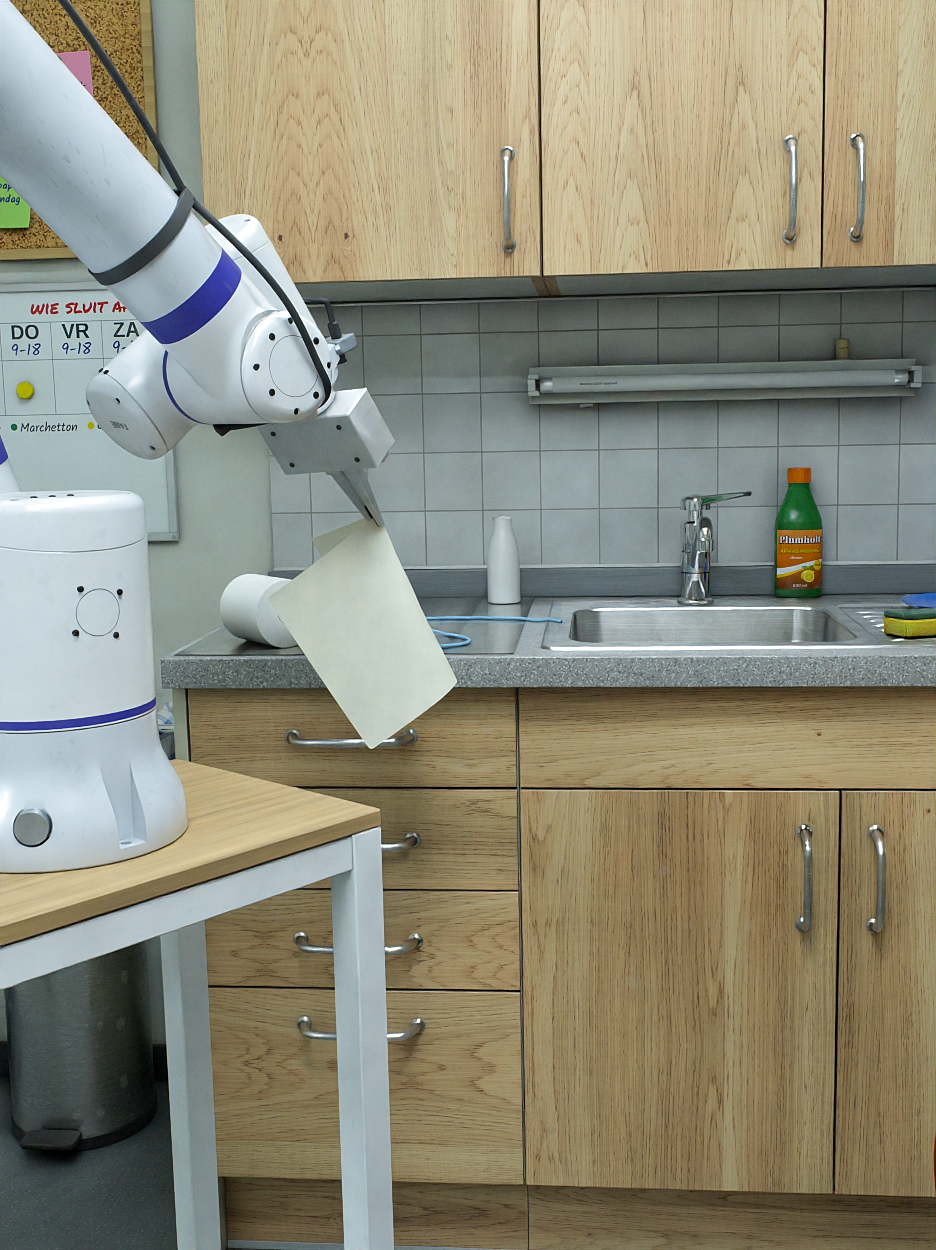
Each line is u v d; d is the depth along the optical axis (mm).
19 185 1102
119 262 1143
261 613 1853
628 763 1832
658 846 1845
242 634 1910
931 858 1815
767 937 1850
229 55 1999
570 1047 1897
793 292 2277
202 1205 1440
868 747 1802
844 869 1828
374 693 1607
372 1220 1246
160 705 2486
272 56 1994
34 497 1056
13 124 1060
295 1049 1933
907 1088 1863
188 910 1067
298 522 2406
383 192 2008
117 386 1305
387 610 1607
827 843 1825
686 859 1844
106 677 1076
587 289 2222
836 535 2329
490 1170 1933
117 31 2312
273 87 2000
